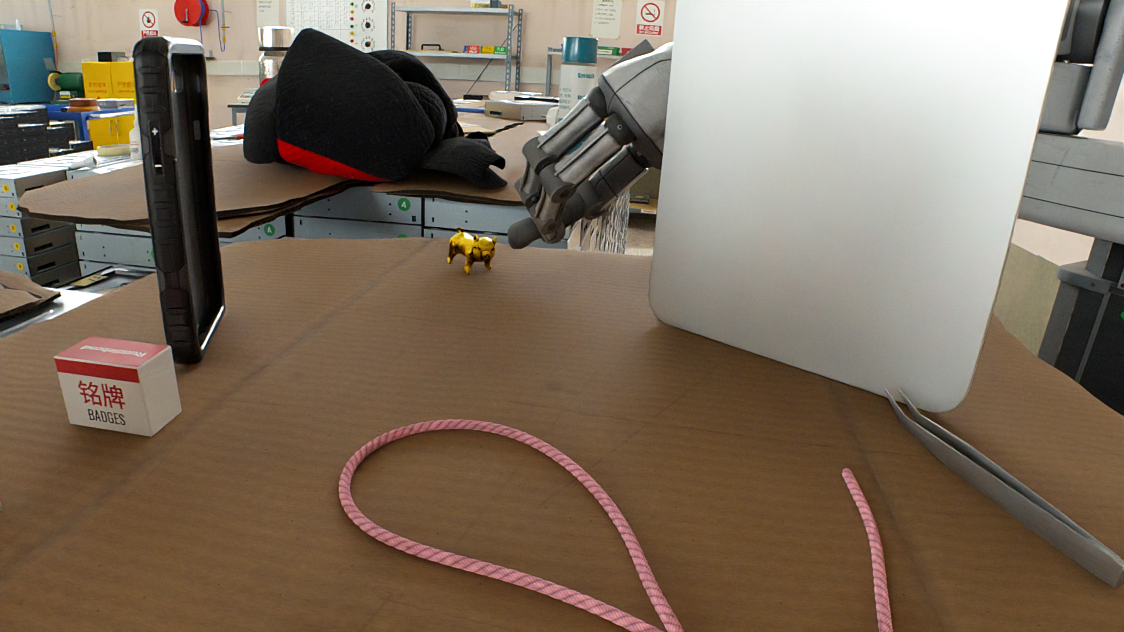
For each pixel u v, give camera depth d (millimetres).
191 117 325
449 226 774
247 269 448
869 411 301
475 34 5018
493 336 360
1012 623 175
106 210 569
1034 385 336
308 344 337
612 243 1882
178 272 280
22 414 249
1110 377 763
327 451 248
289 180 735
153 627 161
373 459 245
